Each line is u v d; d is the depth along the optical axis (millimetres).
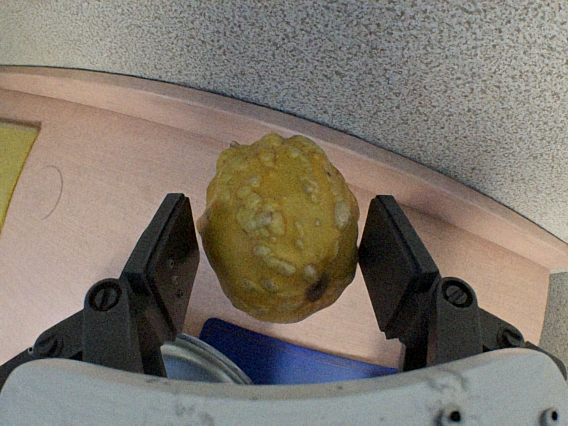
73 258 234
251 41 162
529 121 126
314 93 196
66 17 150
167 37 172
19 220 236
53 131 271
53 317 213
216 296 240
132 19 155
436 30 108
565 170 138
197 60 194
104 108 279
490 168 190
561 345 244
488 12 81
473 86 129
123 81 227
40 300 216
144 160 269
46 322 210
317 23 134
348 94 185
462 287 60
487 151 174
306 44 152
